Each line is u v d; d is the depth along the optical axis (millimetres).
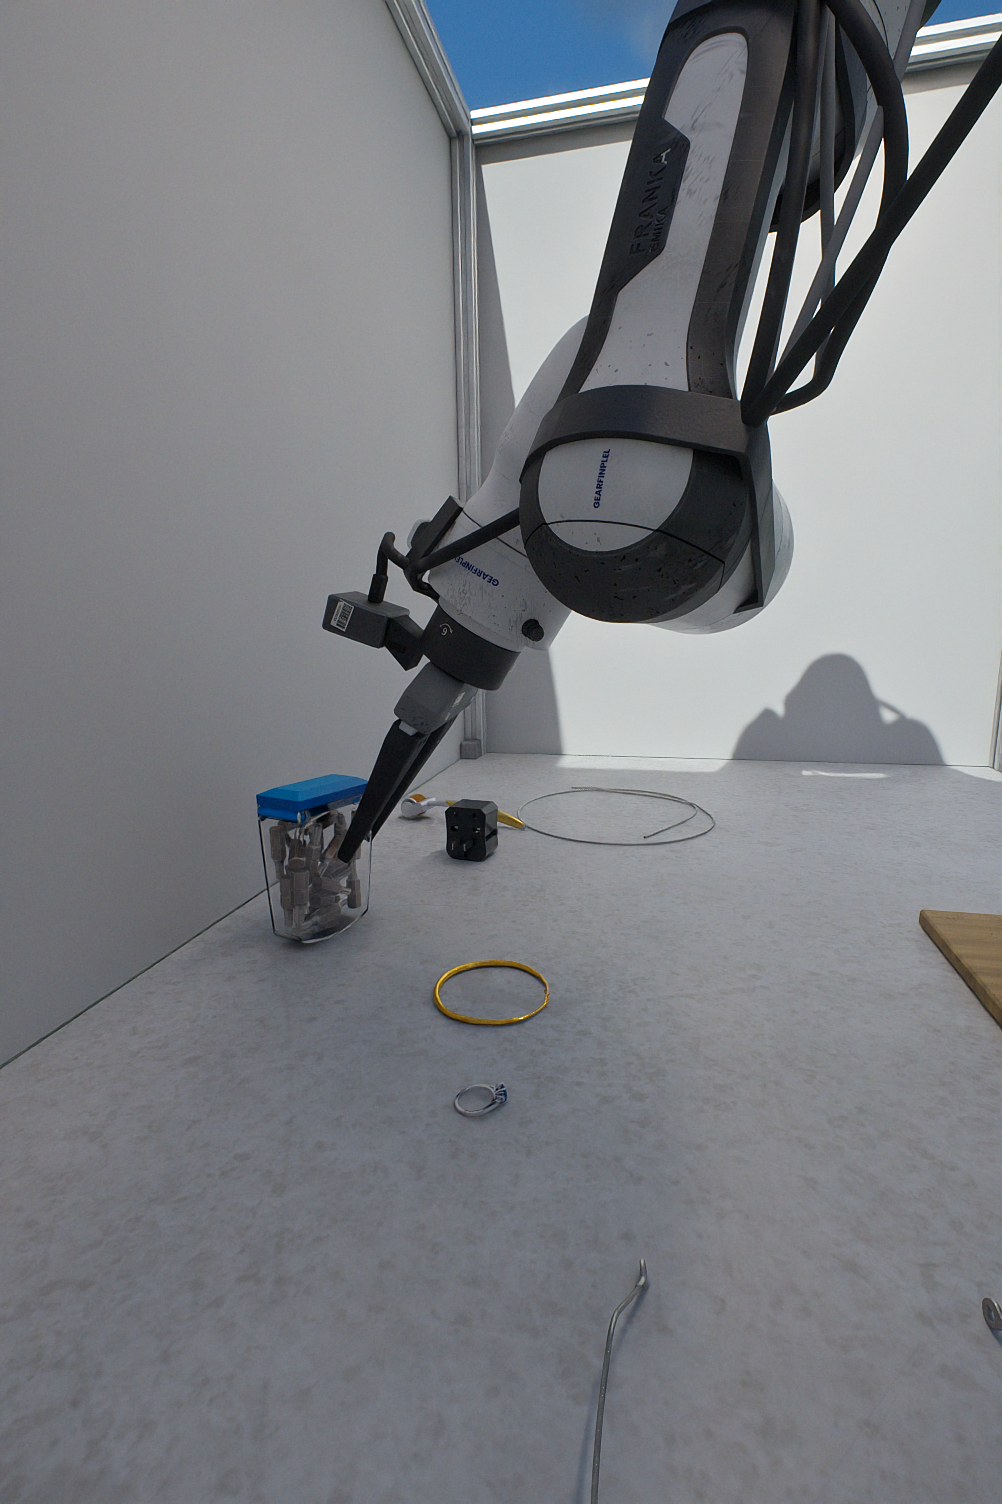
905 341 973
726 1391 212
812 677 1079
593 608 314
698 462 274
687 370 279
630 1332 230
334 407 711
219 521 538
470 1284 247
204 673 526
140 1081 360
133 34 441
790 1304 238
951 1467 192
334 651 726
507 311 1082
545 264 1058
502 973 463
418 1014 417
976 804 845
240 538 565
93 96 413
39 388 384
